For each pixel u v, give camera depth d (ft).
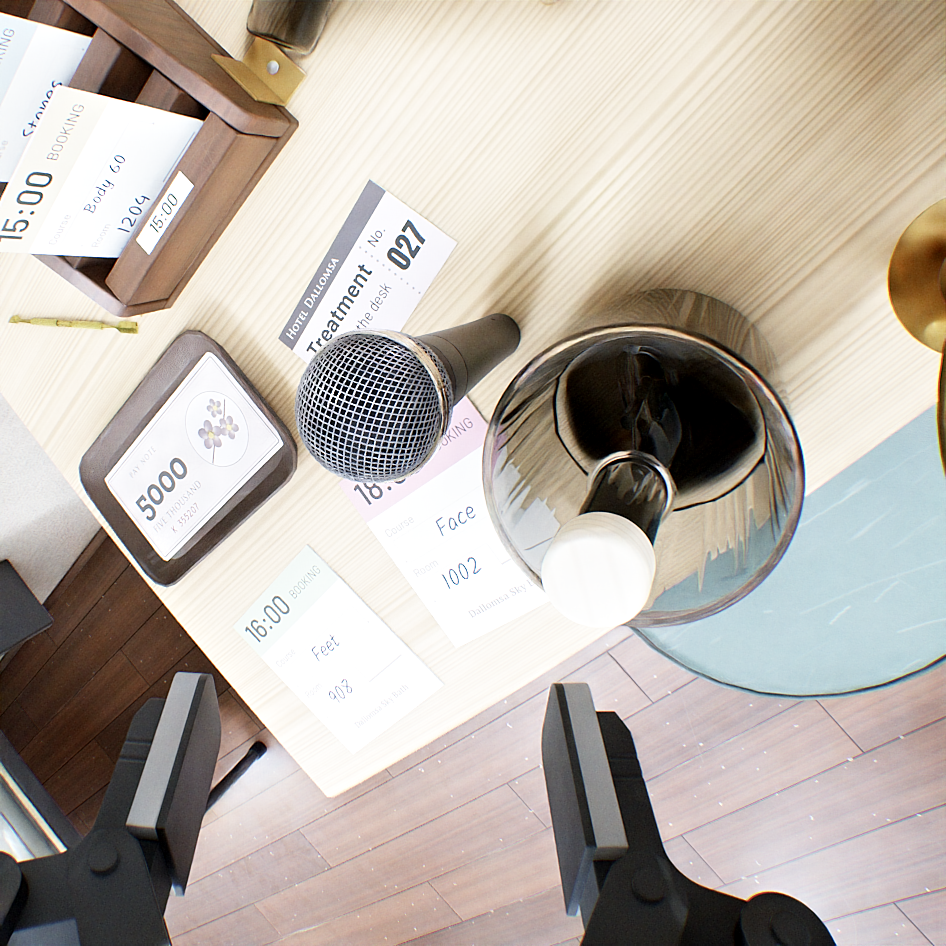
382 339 0.826
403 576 1.493
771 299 1.067
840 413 1.051
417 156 1.288
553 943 4.599
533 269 1.236
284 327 1.492
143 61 1.280
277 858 5.701
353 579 1.554
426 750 4.736
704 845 3.939
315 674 1.657
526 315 1.259
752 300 1.081
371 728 1.616
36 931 0.349
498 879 4.696
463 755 4.605
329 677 1.639
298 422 0.836
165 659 5.748
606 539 0.599
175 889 0.414
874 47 0.930
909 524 1.685
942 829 3.314
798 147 1.003
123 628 5.907
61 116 1.126
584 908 0.375
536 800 4.417
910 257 0.673
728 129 1.044
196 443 1.655
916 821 3.364
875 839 3.475
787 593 1.859
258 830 5.724
